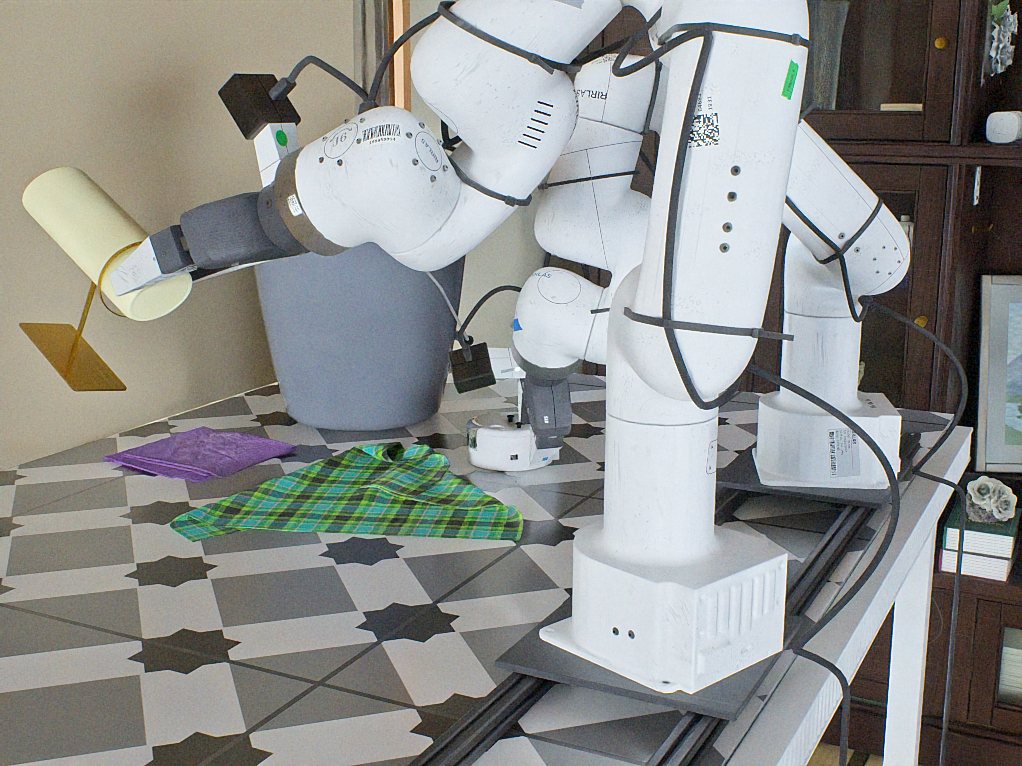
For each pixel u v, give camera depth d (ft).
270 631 3.332
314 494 4.452
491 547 3.958
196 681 3.046
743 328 2.492
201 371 5.706
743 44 2.366
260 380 6.099
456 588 3.628
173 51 5.341
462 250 2.882
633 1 2.734
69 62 4.841
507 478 4.674
